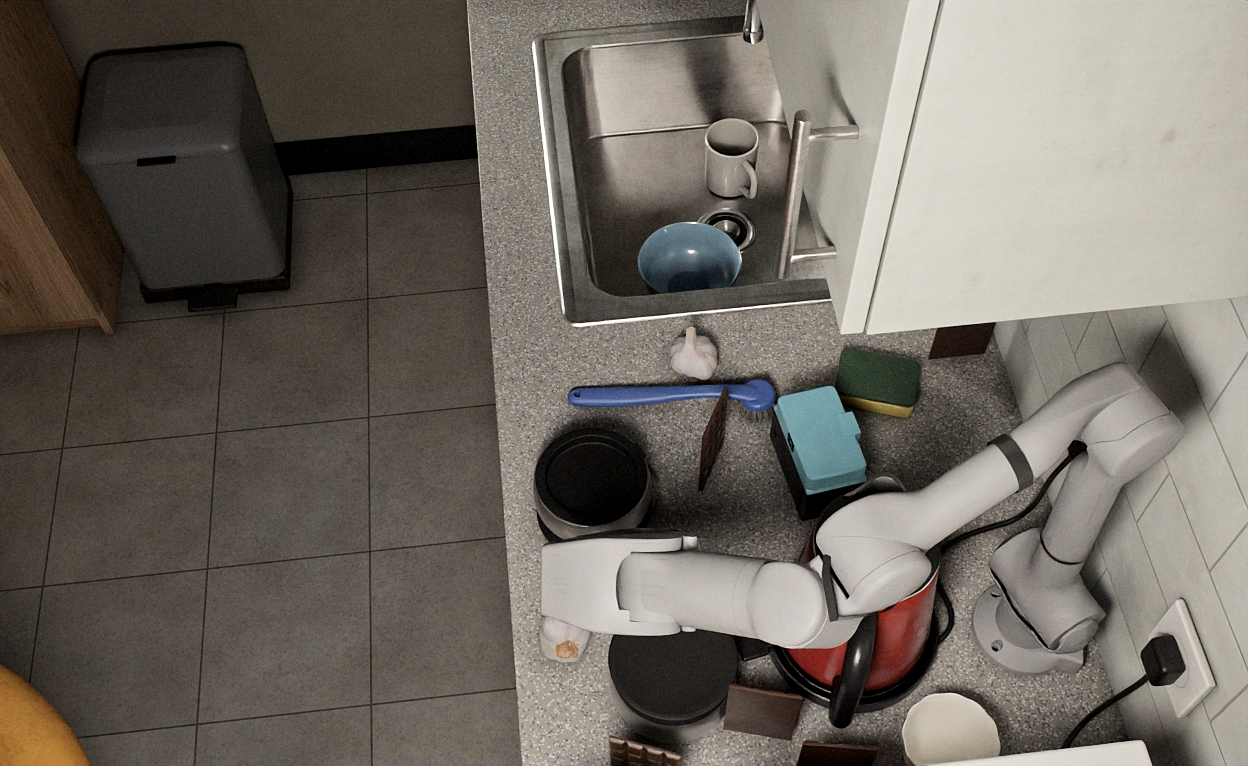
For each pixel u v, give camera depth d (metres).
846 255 0.963
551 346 1.658
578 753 1.372
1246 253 0.980
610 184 2.033
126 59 2.611
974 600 1.460
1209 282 1.006
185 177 2.548
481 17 1.997
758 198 2.013
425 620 2.432
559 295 1.703
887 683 1.366
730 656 1.344
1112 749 1.094
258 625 2.431
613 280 1.930
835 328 1.667
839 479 1.460
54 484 2.602
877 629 1.271
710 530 1.512
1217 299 1.096
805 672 1.383
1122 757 1.091
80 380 2.739
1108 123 0.845
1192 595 1.196
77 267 2.622
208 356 2.768
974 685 1.406
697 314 1.682
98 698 2.358
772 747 1.372
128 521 2.554
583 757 1.369
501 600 2.452
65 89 2.658
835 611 1.012
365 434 2.656
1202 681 1.172
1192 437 1.165
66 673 2.385
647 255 1.894
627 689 1.327
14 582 2.486
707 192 2.021
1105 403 1.025
